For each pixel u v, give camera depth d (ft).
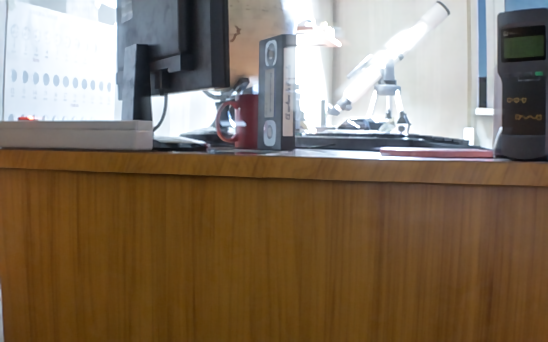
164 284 3.055
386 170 2.722
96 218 3.150
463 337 2.672
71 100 4.838
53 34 4.584
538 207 2.574
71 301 3.208
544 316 2.572
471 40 12.098
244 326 2.948
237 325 2.957
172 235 3.036
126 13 3.965
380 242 2.766
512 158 3.004
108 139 3.119
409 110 12.477
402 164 2.703
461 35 12.149
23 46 4.269
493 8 12.110
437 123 12.332
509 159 2.842
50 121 3.214
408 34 11.137
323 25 9.810
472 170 2.621
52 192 3.220
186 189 3.010
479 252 2.648
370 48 12.656
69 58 4.789
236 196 2.942
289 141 3.731
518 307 2.604
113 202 3.120
